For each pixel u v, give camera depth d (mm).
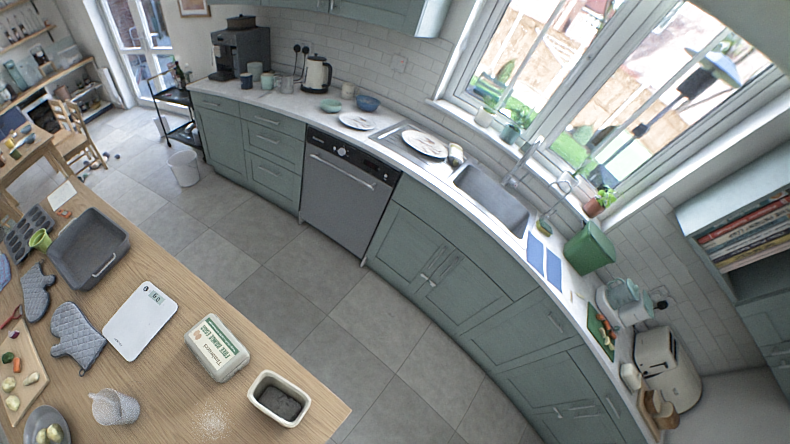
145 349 694
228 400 664
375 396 1588
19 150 1339
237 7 848
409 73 816
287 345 1656
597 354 734
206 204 1947
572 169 697
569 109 516
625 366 681
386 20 517
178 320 714
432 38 595
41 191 2138
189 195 1980
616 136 445
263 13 837
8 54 1207
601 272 810
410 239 1270
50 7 1108
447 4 429
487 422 1548
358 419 1554
